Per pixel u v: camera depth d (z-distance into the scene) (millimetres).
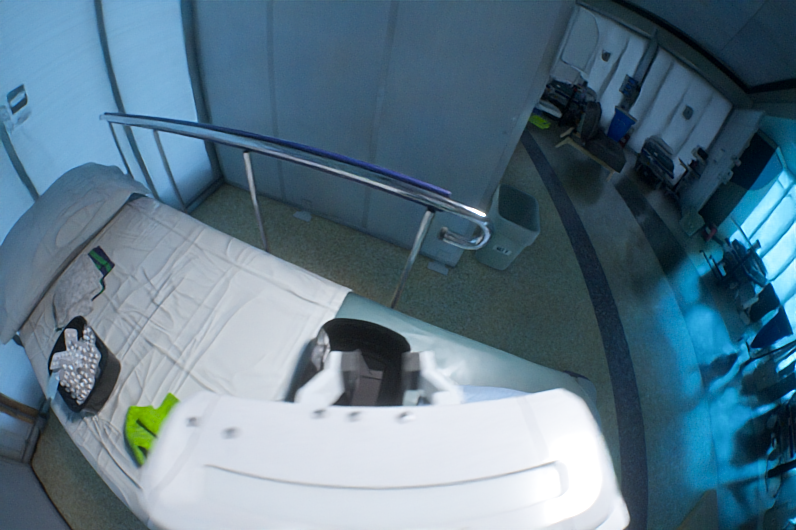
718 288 2239
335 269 1490
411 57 855
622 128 3299
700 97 2629
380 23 780
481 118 947
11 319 239
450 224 1400
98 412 296
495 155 1039
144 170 1093
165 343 424
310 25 840
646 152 3223
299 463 84
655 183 3549
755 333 1871
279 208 1707
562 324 1484
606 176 3112
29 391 482
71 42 337
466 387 448
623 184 3145
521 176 2454
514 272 1674
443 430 100
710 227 2888
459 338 545
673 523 606
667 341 1513
